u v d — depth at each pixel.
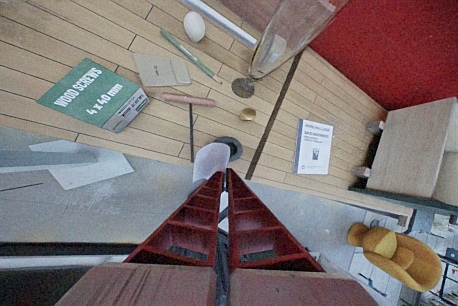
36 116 0.166
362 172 0.392
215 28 0.241
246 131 0.275
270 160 0.301
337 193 0.397
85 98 0.148
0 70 0.154
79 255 0.767
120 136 0.198
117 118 0.170
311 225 1.683
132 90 0.164
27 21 0.159
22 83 0.161
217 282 0.463
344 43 0.305
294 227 1.576
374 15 0.248
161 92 0.215
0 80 0.154
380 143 0.405
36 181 0.786
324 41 0.311
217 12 0.241
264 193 1.392
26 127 0.164
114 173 0.910
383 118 0.471
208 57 0.239
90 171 0.864
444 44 0.264
